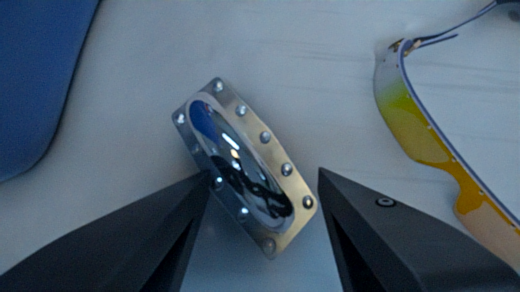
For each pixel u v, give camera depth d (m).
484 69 0.210
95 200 0.165
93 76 0.188
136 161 0.173
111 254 0.068
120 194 0.166
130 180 0.169
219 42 0.202
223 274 0.157
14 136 0.145
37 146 0.158
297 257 0.162
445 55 0.211
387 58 0.191
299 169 0.178
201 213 0.118
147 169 0.172
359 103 0.195
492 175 0.185
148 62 0.194
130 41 0.198
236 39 0.204
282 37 0.207
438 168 0.168
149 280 0.093
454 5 0.227
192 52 0.199
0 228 0.158
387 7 0.222
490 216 0.156
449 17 0.223
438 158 0.165
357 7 0.220
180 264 0.098
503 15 0.227
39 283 0.059
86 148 0.173
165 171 0.172
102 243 0.072
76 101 0.182
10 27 0.140
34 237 0.157
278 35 0.207
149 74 0.191
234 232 0.164
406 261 0.066
